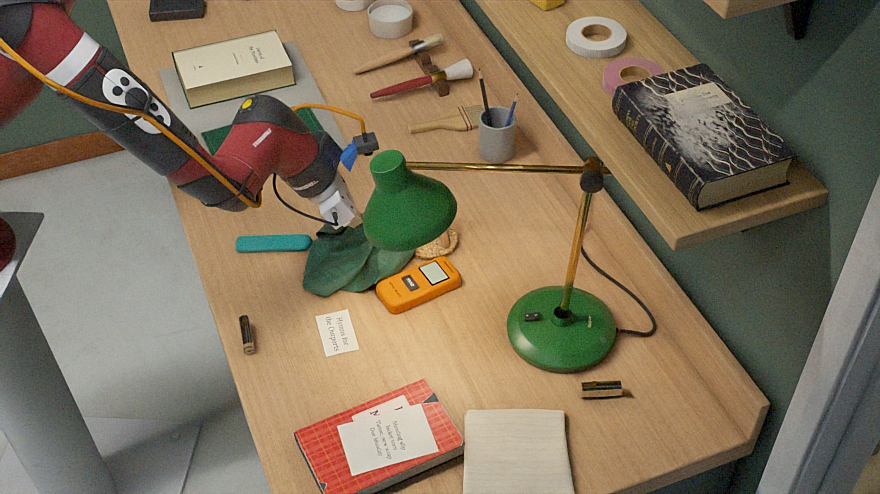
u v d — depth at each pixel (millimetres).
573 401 1607
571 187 1908
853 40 1132
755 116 1273
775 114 1305
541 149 1993
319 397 1619
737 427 1570
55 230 3174
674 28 1472
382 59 2204
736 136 1247
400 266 1789
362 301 1757
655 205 1232
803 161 1279
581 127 1353
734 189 1225
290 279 1795
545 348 1644
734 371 1532
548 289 1736
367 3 2376
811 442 1440
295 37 2309
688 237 1201
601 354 1646
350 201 1702
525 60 1468
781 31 1246
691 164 1213
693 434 1562
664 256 1708
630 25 1497
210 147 2038
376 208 1497
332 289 1756
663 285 1667
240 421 2672
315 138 1668
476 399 1612
